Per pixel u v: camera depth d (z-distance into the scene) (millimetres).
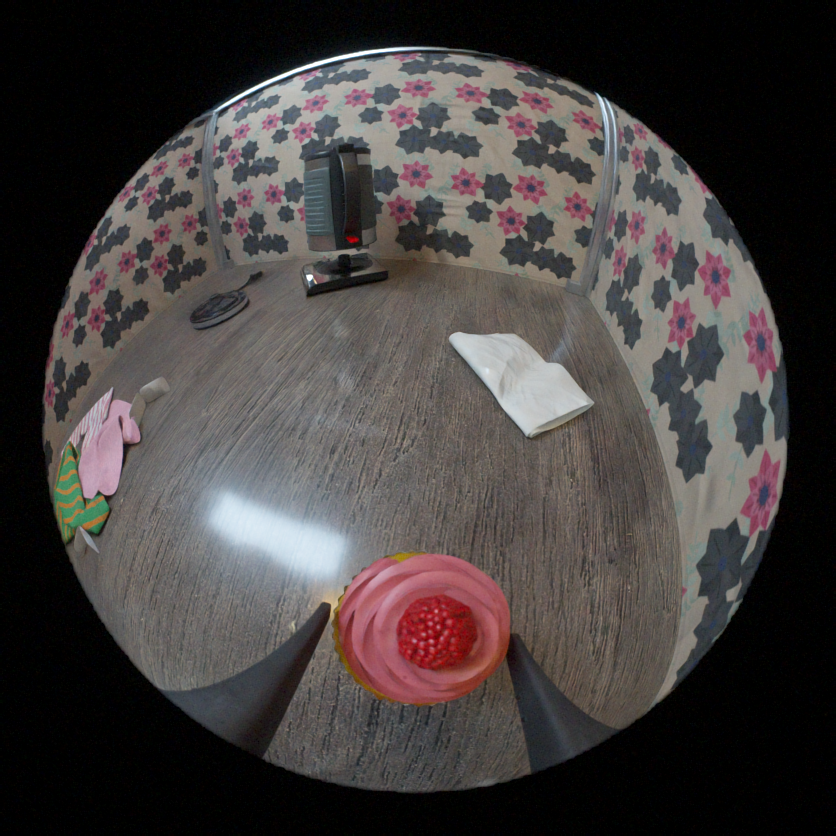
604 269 474
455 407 311
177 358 382
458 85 265
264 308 479
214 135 330
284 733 90
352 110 349
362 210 425
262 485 240
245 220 603
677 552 185
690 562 161
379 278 534
